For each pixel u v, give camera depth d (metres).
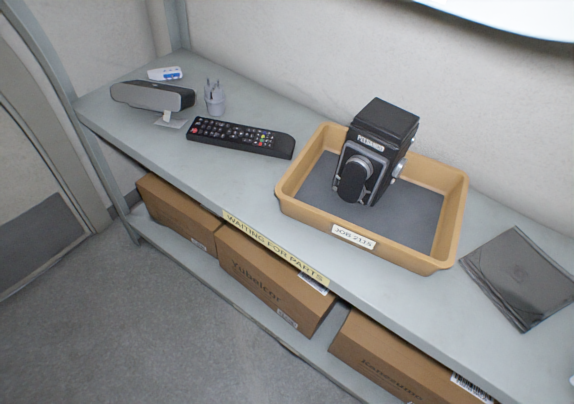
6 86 0.653
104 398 0.780
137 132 0.611
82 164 0.892
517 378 0.397
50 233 0.912
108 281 0.964
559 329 0.441
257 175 0.570
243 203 0.529
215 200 0.528
